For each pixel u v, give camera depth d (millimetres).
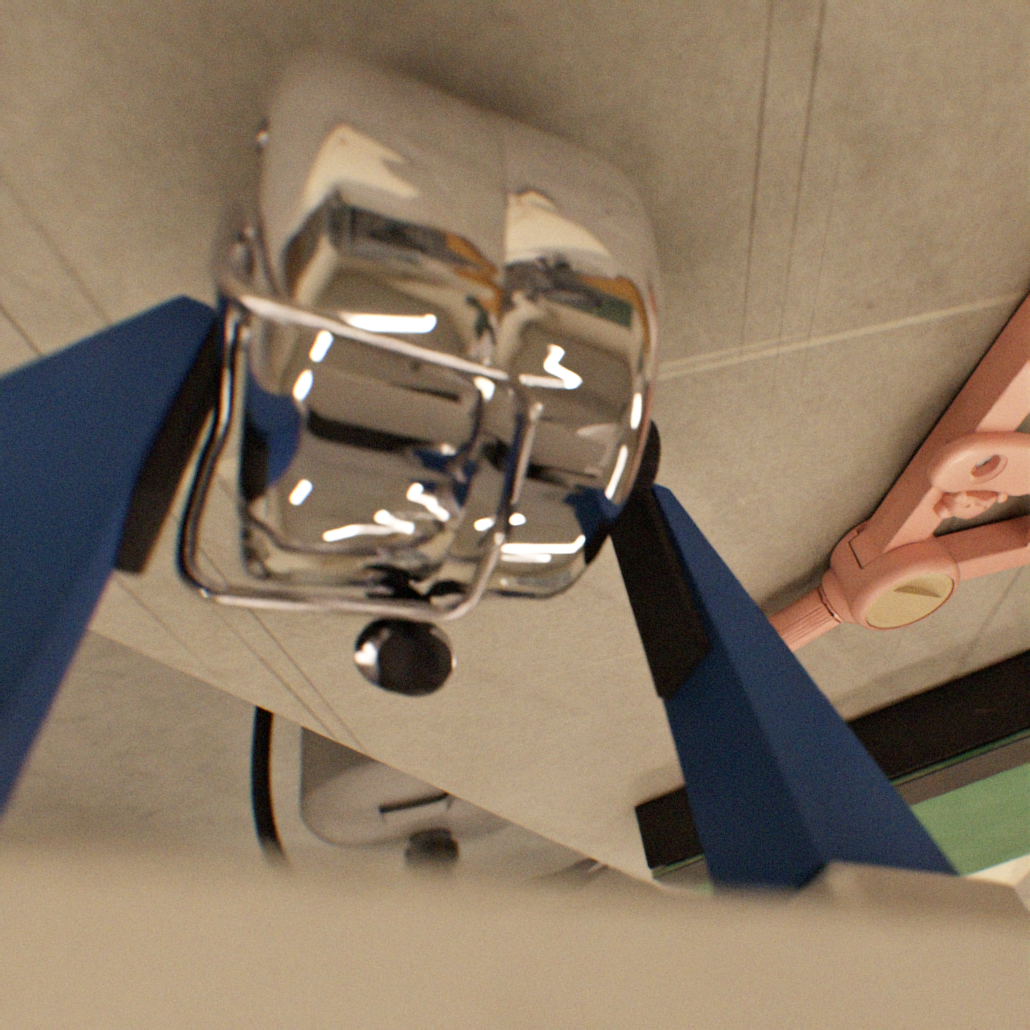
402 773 600
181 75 76
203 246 89
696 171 97
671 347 118
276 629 147
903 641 222
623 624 177
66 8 70
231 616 141
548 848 2663
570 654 182
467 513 67
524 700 194
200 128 80
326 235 55
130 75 75
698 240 104
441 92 67
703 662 82
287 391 56
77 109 76
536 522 70
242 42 75
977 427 137
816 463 148
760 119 94
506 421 63
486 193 61
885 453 151
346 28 76
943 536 179
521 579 76
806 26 87
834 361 128
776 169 99
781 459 145
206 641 145
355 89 59
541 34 81
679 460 138
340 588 75
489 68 82
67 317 92
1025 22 92
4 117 75
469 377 59
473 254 60
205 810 1822
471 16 78
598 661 187
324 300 55
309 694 167
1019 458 142
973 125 101
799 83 91
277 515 62
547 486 68
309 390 56
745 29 85
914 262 116
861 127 98
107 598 130
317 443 58
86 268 88
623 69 85
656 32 83
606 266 66
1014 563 181
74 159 79
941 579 164
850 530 170
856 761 76
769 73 90
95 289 90
